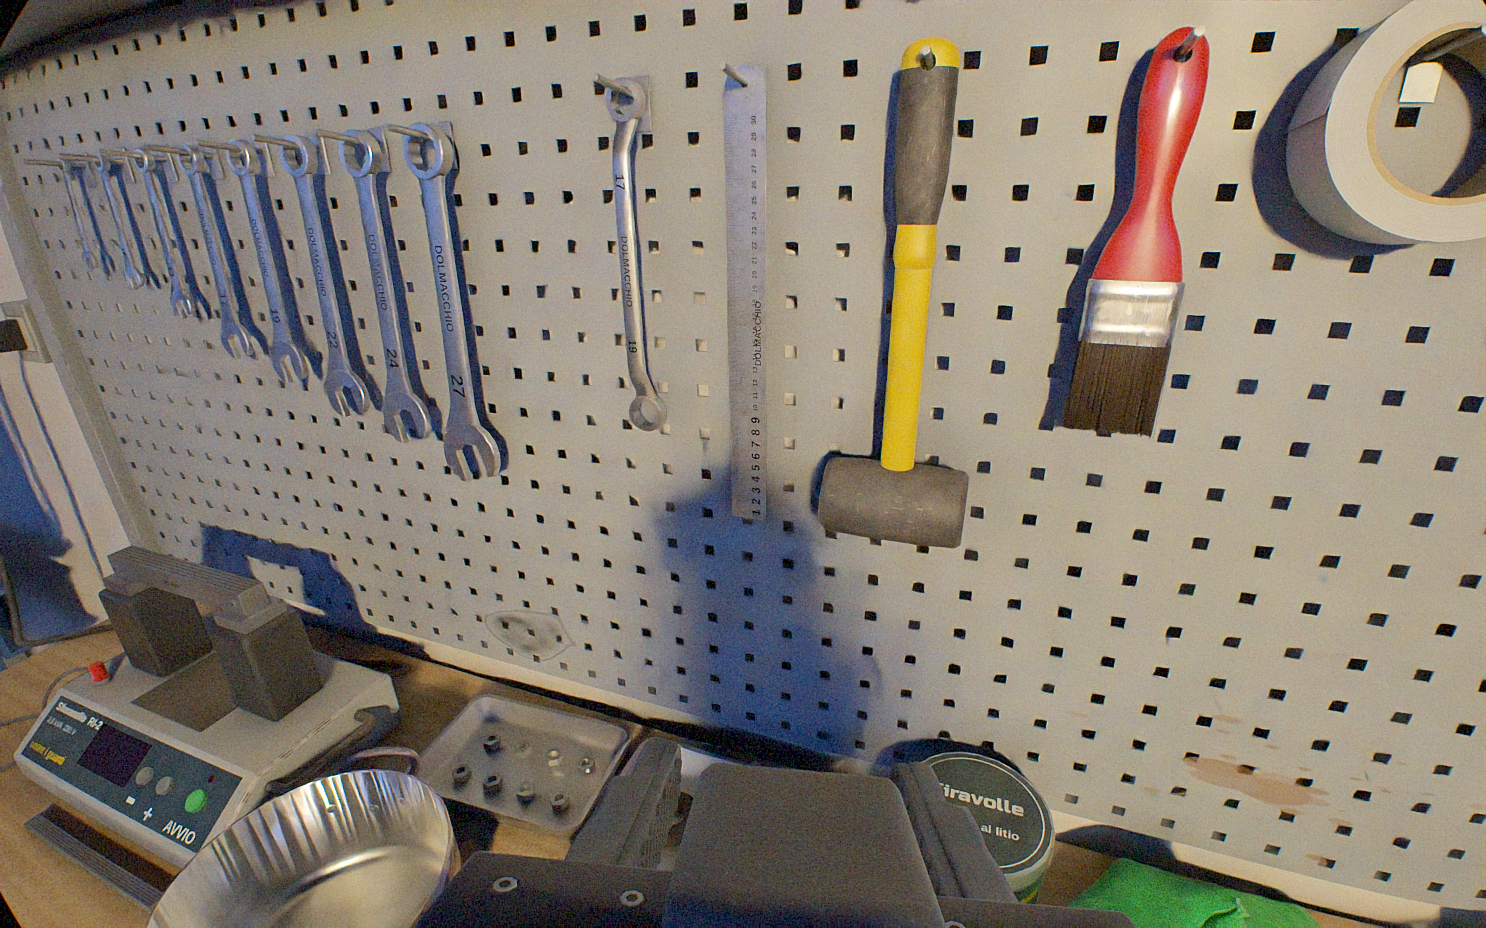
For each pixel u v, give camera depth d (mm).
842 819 88
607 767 702
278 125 595
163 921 455
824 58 421
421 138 516
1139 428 404
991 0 379
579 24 466
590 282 543
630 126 454
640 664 694
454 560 738
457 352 575
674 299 522
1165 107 345
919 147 378
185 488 886
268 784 605
